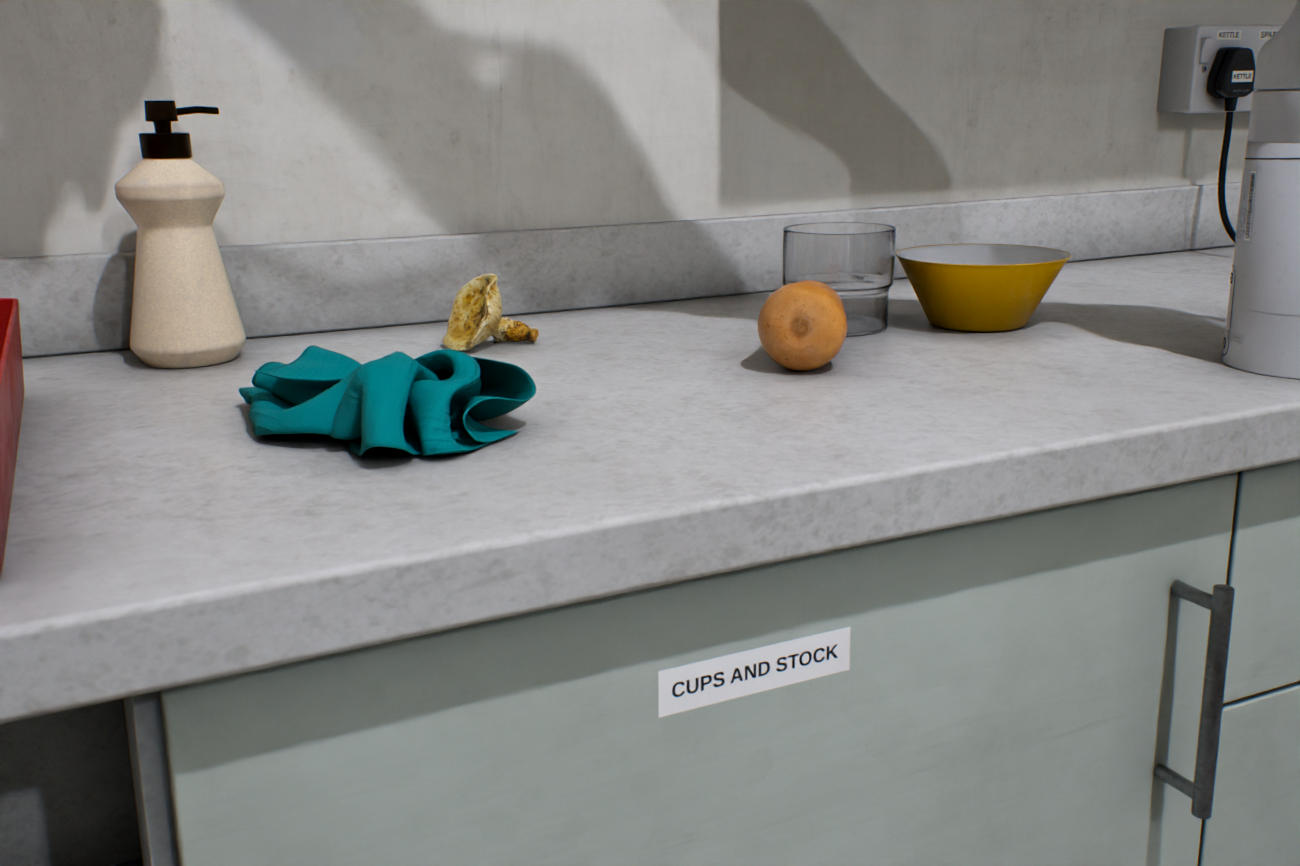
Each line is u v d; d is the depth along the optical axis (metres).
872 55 1.137
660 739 0.589
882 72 1.145
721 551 0.554
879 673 0.642
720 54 1.069
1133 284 1.132
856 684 0.636
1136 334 0.905
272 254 0.926
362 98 0.945
